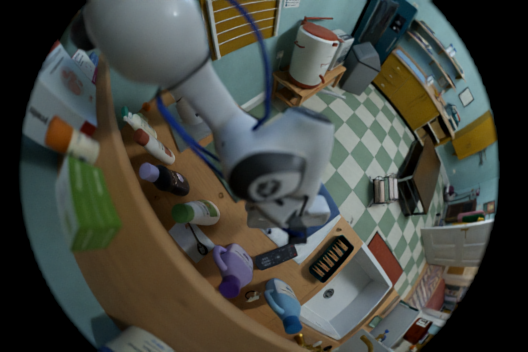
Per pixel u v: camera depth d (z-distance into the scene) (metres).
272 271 0.540
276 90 1.626
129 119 0.434
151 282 0.115
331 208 0.596
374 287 0.643
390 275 1.263
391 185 1.249
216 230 0.573
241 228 0.579
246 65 1.078
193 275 0.133
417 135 1.699
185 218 0.333
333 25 1.134
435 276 1.092
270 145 0.191
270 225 0.360
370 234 1.427
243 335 0.105
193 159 0.636
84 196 0.086
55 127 0.051
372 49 1.113
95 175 0.122
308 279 0.531
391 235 1.418
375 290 0.611
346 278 0.746
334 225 0.590
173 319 0.103
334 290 0.726
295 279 0.532
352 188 1.551
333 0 0.711
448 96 0.836
